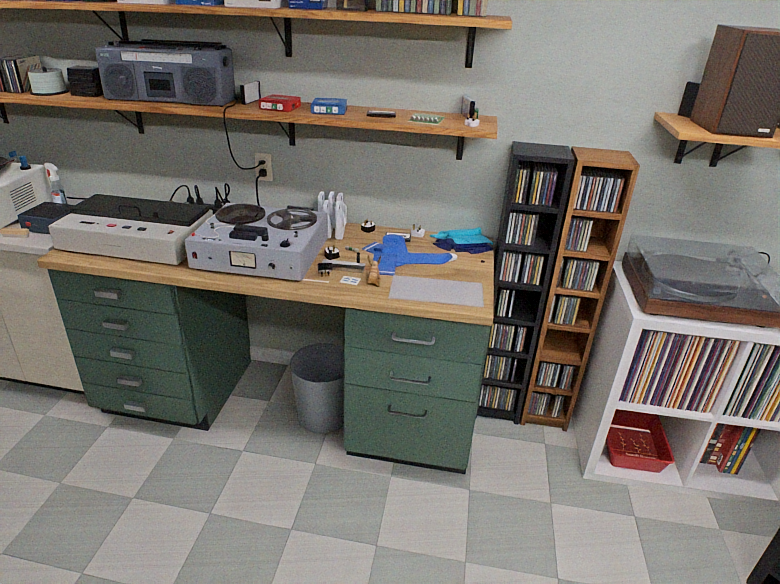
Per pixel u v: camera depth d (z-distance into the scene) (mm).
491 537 1915
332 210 2173
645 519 1993
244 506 1993
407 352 1832
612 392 1933
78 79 2030
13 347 2311
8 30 2147
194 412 2184
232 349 2471
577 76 1858
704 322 1769
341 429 2347
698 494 2088
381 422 2007
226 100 1970
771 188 1913
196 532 1892
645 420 2327
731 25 1599
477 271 1934
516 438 2332
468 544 1889
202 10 1747
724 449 2128
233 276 1847
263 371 2664
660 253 2103
